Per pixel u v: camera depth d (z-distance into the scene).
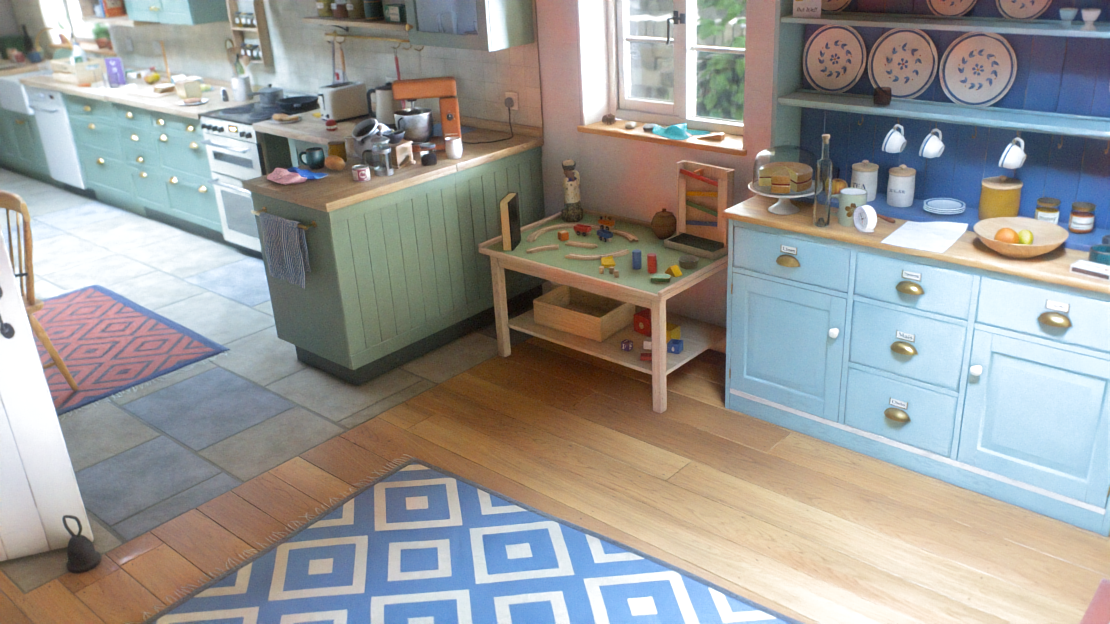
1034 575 3.052
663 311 3.930
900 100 3.572
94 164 7.297
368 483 3.702
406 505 3.553
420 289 4.550
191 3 6.147
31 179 8.320
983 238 3.155
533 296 5.273
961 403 3.394
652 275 3.993
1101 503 3.184
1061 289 3.038
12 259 4.461
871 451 3.709
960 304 3.273
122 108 6.675
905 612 2.925
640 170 4.588
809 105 3.673
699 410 4.114
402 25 4.996
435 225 4.528
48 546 3.380
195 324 5.222
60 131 7.450
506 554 3.262
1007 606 2.929
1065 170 3.336
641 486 3.608
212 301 5.520
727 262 4.162
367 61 5.640
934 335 3.374
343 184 4.266
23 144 8.112
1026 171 3.422
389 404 4.288
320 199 4.064
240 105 6.147
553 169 4.962
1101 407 3.086
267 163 5.696
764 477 3.626
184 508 3.610
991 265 3.138
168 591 3.172
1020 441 3.299
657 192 4.566
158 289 5.736
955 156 3.570
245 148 5.718
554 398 4.270
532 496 3.580
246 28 6.246
